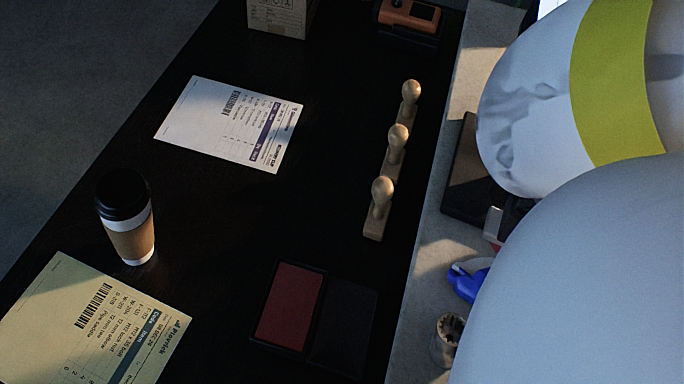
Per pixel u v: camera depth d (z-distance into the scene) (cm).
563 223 8.6
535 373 7.8
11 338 62.4
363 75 97.7
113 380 60.4
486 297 9.9
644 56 18.8
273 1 99.0
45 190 195.0
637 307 7.0
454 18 111.6
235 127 86.7
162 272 69.5
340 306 68.1
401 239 75.7
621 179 8.6
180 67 95.0
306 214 77.1
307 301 66.9
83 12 263.3
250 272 70.5
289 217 76.6
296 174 81.7
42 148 207.2
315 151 85.0
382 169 81.3
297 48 101.1
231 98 90.8
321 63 98.9
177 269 69.9
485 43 92.4
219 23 104.1
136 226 64.2
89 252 70.5
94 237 72.0
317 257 72.8
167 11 269.4
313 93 93.5
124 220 62.2
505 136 27.2
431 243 65.4
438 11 102.2
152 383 60.5
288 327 64.6
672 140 19.1
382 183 71.4
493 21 96.9
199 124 86.4
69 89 228.8
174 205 76.3
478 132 32.7
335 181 81.4
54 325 63.8
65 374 60.4
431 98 95.2
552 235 8.7
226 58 97.6
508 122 26.6
